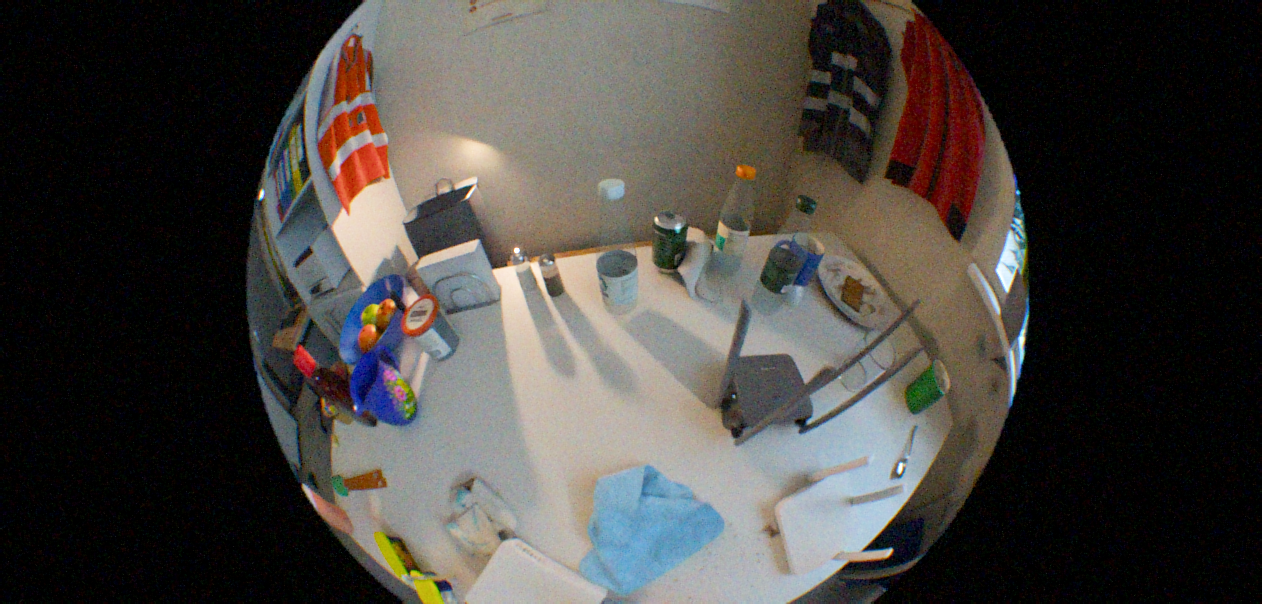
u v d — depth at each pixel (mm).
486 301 456
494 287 450
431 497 180
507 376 351
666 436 295
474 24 342
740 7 430
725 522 200
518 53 484
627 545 179
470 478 224
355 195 369
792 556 128
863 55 264
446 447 249
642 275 512
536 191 853
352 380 182
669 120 759
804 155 838
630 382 354
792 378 297
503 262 820
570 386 347
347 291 448
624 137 781
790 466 240
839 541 112
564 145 758
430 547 109
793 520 168
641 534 191
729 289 482
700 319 433
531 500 220
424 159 616
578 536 191
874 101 338
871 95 332
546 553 165
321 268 358
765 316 432
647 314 443
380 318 330
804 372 344
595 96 658
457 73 454
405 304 370
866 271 489
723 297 468
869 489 167
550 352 387
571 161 805
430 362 352
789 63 590
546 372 362
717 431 295
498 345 392
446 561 102
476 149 673
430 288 387
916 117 221
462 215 584
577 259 551
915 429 198
